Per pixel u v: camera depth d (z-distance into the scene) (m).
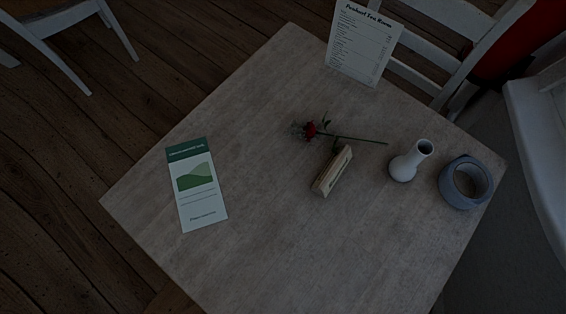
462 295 0.965
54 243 1.350
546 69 0.734
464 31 0.783
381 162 0.697
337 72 0.795
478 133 0.959
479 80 0.911
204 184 0.676
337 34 0.682
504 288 0.794
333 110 0.751
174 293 0.860
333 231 0.637
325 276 0.604
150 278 1.298
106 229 1.378
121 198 0.665
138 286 1.284
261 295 0.590
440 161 0.698
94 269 1.308
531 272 0.725
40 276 1.298
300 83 0.782
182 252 0.621
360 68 0.729
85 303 1.254
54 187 1.454
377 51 0.657
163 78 1.700
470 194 0.667
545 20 0.722
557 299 0.686
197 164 0.694
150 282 1.292
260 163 0.696
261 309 0.581
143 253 1.338
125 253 1.337
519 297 0.755
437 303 1.096
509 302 0.781
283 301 0.586
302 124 0.736
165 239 0.631
